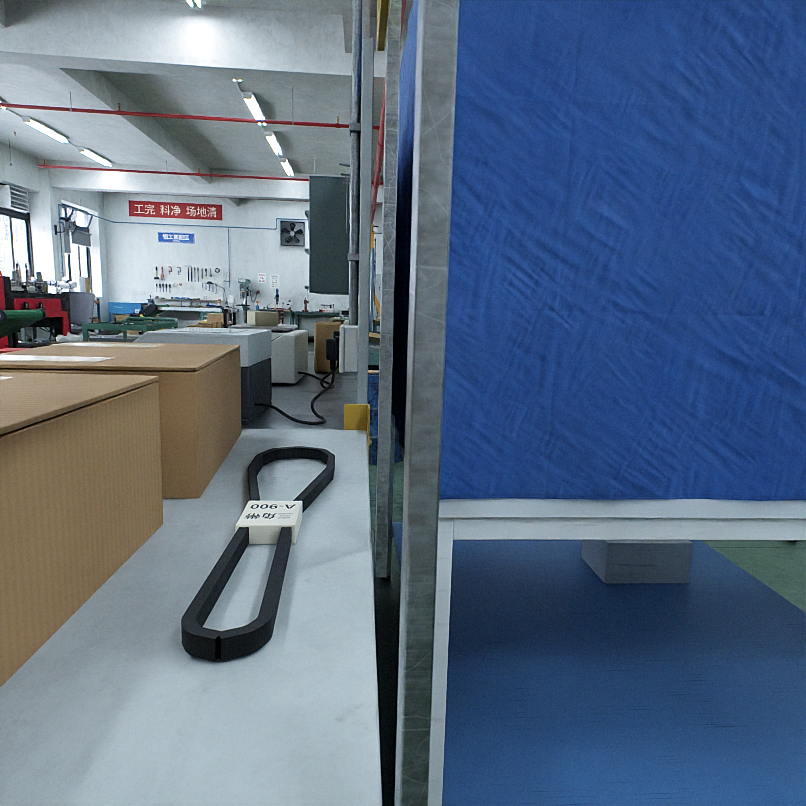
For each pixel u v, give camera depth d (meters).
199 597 0.380
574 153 0.890
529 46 0.864
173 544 0.496
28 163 11.879
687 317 0.946
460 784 1.154
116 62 5.619
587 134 0.887
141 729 0.286
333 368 1.158
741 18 0.883
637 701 1.411
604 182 0.899
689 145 0.903
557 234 0.906
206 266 15.665
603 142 0.890
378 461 0.498
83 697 0.308
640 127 0.891
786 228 0.932
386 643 2.035
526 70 0.868
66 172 12.355
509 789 1.146
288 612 0.394
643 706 1.395
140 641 0.358
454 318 0.912
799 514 1.018
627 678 1.496
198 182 12.383
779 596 1.956
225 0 5.441
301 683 0.322
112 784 0.255
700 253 0.932
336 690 0.317
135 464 0.474
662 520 1.011
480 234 0.897
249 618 0.385
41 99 8.453
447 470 0.947
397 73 0.453
